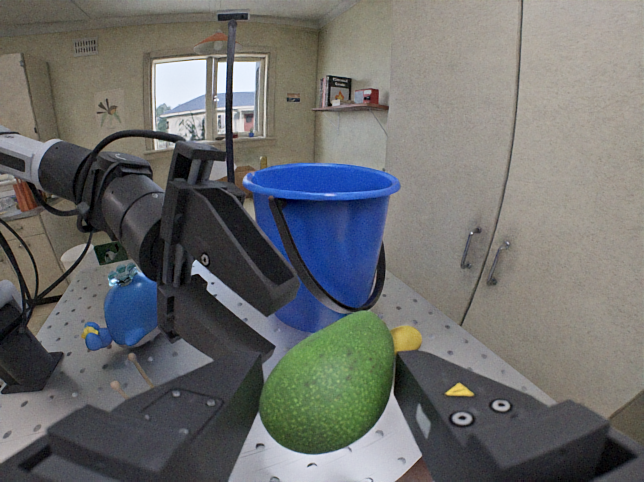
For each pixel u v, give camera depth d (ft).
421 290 2.441
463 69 1.473
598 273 0.908
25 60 2.758
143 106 5.446
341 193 1.041
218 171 4.033
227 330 0.457
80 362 0.934
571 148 0.957
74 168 0.485
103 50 4.093
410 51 1.877
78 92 4.216
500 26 1.073
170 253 0.464
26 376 0.675
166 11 4.236
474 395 0.206
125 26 4.092
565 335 1.099
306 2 4.964
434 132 1.934
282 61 6.783
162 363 1.108
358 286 1.398
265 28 6.002
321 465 0.746
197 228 0.395
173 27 4.770
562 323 1.125
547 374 1.196
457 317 2.026
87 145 4.967
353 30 5.146
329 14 5.703
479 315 1.797
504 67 1.177
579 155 0.923
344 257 1.244
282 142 8.046
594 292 0.932
